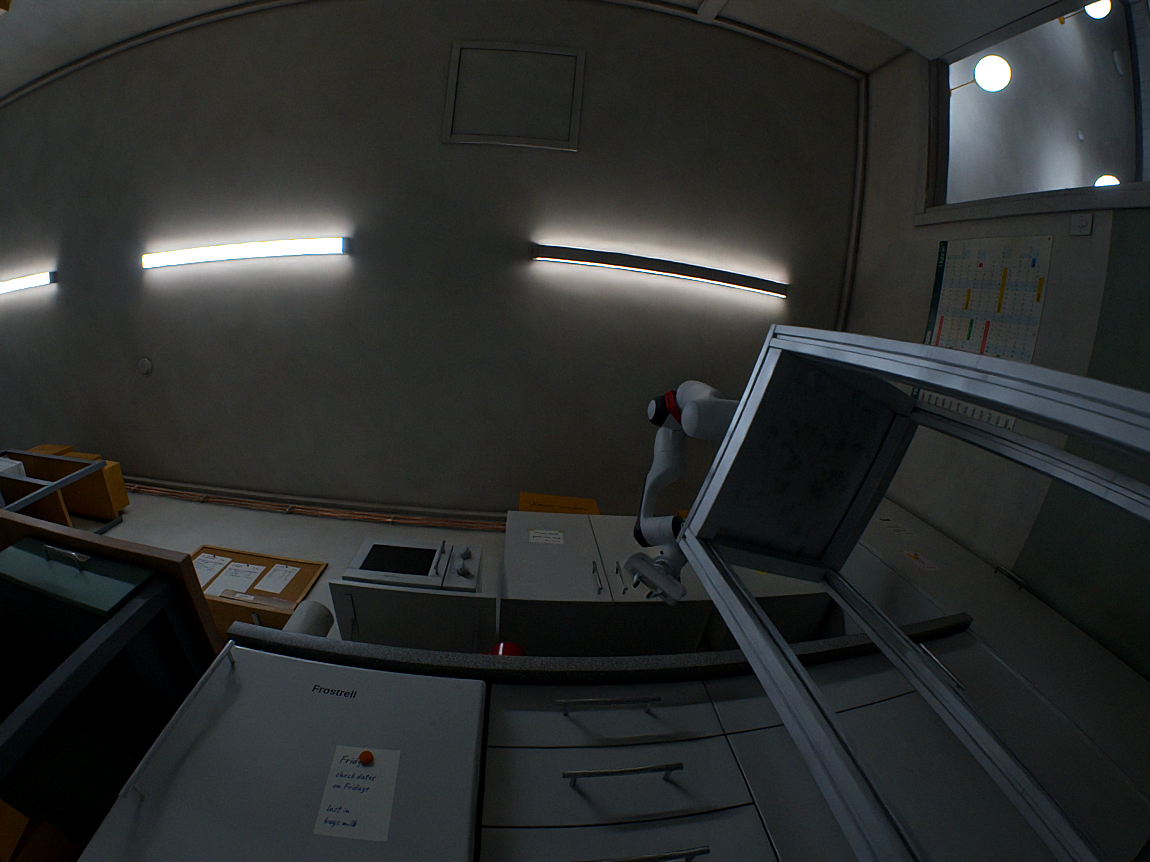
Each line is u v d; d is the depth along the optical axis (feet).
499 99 5.712
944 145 4.395
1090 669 1.903
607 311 7.100
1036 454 1.230
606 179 6.304
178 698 2.049
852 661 2.588
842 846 1.311
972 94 5.807
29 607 1.577
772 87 5.672
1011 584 3.380
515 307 7.004
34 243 5.430
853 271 6.774
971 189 6.746
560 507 6.843
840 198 6.420
